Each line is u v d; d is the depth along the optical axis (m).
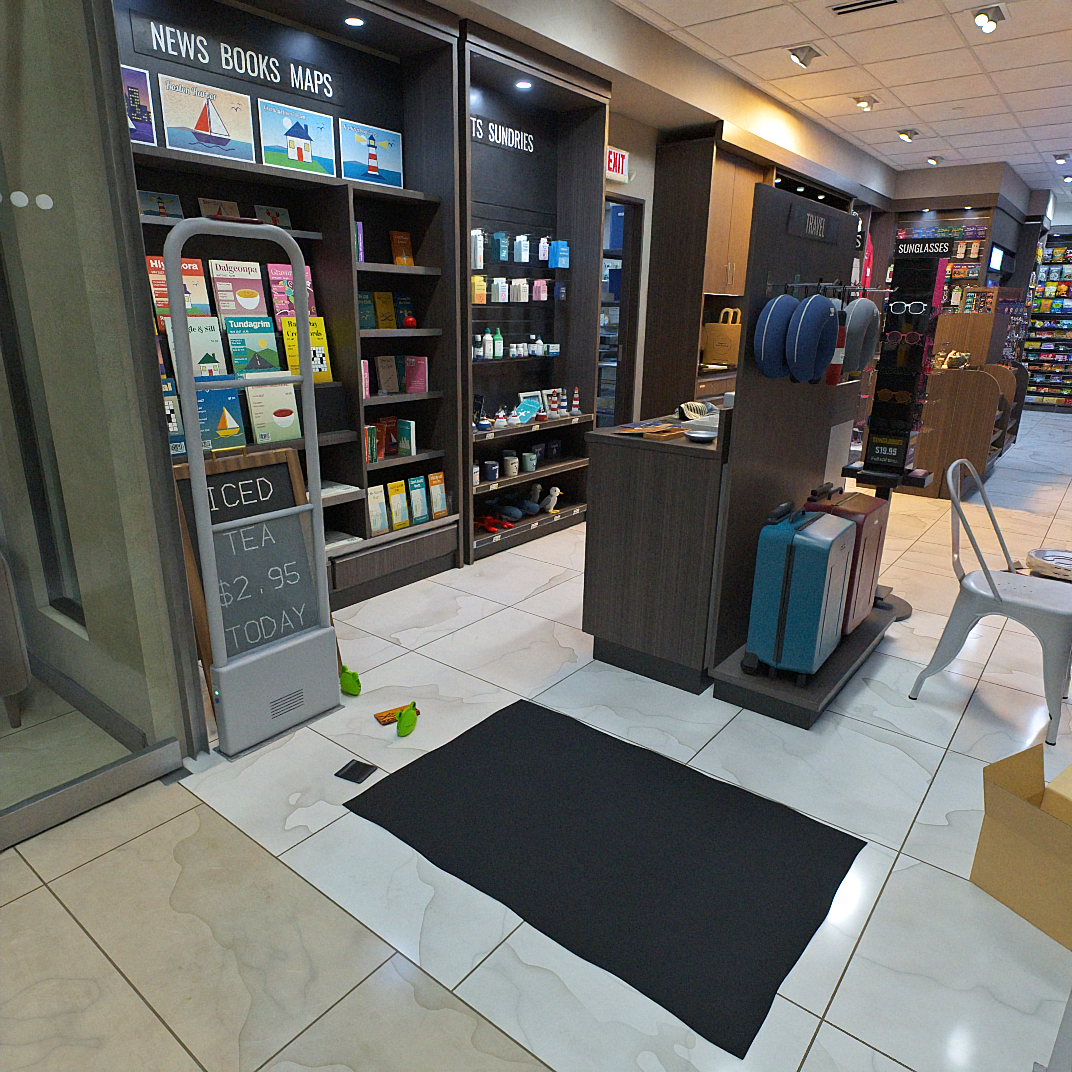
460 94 3.374
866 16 3.932
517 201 4.225
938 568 4.115
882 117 5.953
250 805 2.078
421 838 1.955
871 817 2.074
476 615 3.381
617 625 2.869
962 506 5.455
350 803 2.087
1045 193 9.194
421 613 3.392
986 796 1.758
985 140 6.681
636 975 1.565
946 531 4.820
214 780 2.184
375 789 2.149
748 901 1.766
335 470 3.463
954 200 7.895
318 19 2.998
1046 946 1.660
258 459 2.548
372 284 3.556
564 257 4.452
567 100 4.106
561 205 4.487
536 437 4.808
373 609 3.427
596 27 3.739
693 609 2.643
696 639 2.663
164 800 2.092
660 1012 1.488
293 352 3.130
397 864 1.869
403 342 3.776
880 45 4.354
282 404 3.044
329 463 3.479
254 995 1.509
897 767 2.304
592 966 1.589
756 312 2.336
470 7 3.151
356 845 1.932
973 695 2.749
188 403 1.984
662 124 5.087
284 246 2.124
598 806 2.093
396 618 3.333
